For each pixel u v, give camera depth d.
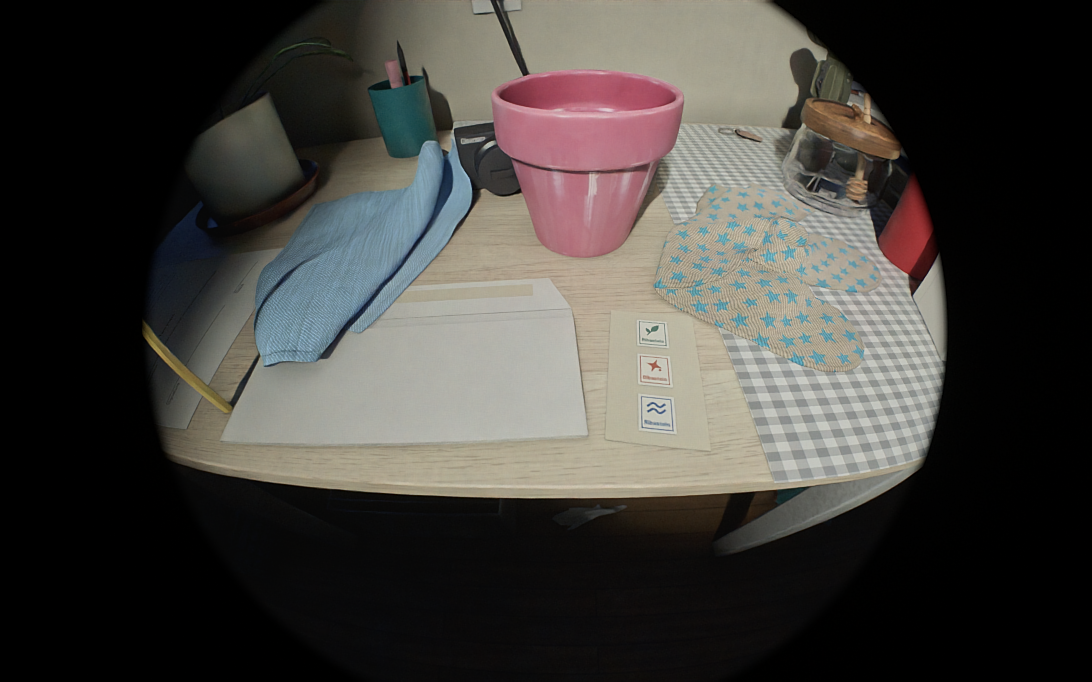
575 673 0.616
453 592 0.728
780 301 0.246
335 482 0.192
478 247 0.328
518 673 0.619
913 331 0.236
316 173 0.431
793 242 0.287
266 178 0.375
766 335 0.235
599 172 0.232
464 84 0.518
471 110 0.549
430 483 0.187
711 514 0.812
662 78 0.505
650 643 0.645
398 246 0.309
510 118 0.221
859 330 0.240
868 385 0.209
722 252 0.291
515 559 0.772
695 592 0.703
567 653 0.643
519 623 0.685
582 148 0.213
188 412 0.218
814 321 0.243
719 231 0.300
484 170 0.355
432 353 0.241
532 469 0.190
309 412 0.213
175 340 0.267
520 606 0.707
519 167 0.259
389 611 0.699
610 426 0.203
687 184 0.392
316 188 0.439
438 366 0.234
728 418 0.203
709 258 0.284
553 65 0.497
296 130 0.560
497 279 0.296
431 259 0.316
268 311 0.246
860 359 0.219
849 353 0.223
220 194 0.352
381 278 0.285
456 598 0.720
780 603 0.663
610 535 0.798
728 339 0.241
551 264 0.306
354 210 0.380
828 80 0.333
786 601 0.664
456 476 0.189
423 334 0.253
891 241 0.286
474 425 0.204
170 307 0.299
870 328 0.241
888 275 0.280
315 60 0.474
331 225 0.367
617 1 0.427
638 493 0.190
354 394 0.221
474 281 0.296
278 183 0.390
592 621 0.682
